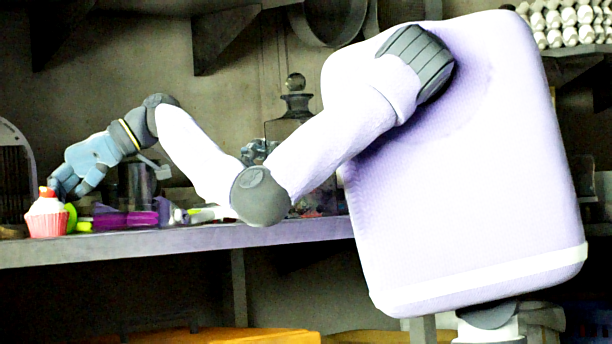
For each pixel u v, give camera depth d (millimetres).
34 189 2564
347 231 2707
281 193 2223
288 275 3475
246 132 3407
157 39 3234
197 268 3275
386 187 2375
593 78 4422
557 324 3346
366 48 2398
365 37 3697
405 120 2294
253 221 2232
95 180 2445
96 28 3117
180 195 3235
